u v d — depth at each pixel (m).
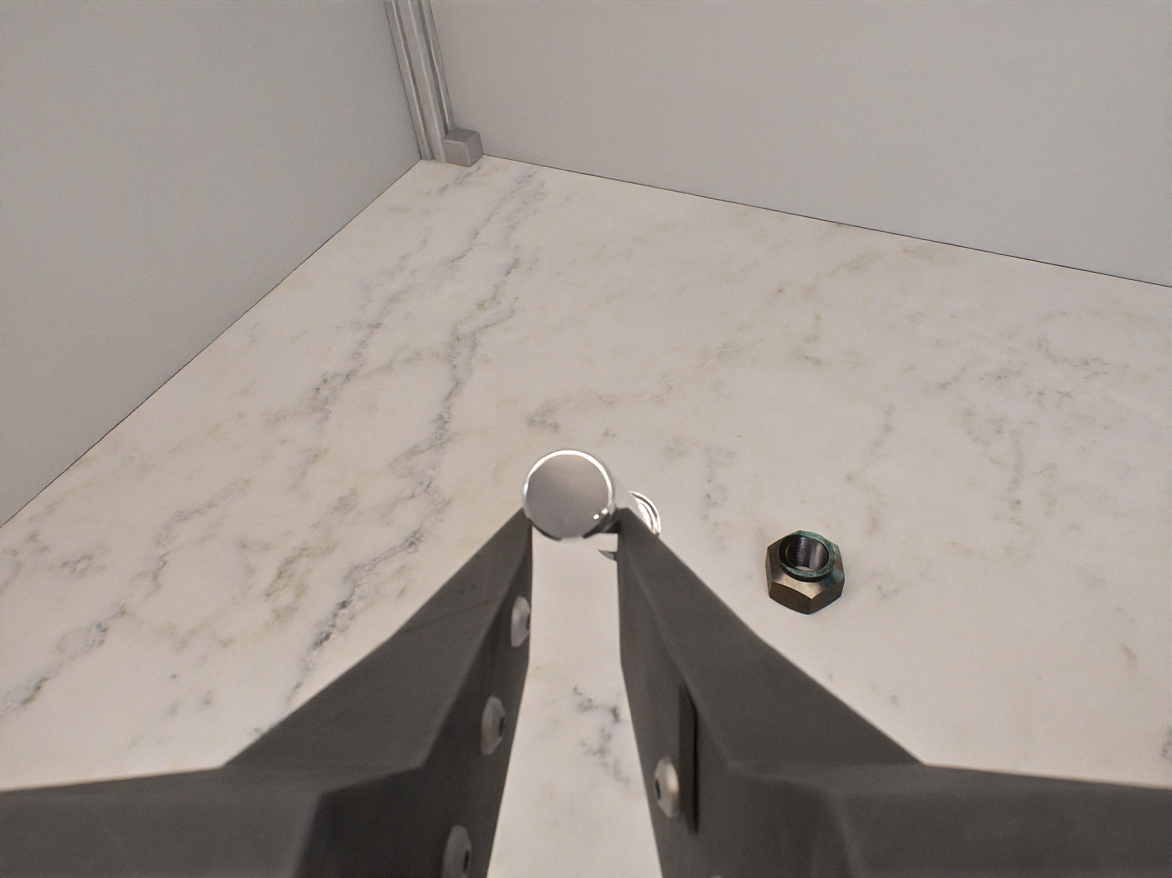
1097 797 0.050
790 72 0.687
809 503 0.553
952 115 0.654
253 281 0.737
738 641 0.089
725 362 0.649
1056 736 0.440
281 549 0.561
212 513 0.587
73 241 0.583
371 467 0.605
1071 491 0.543
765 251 0.740
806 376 0.632
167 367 0.681
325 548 0.559
